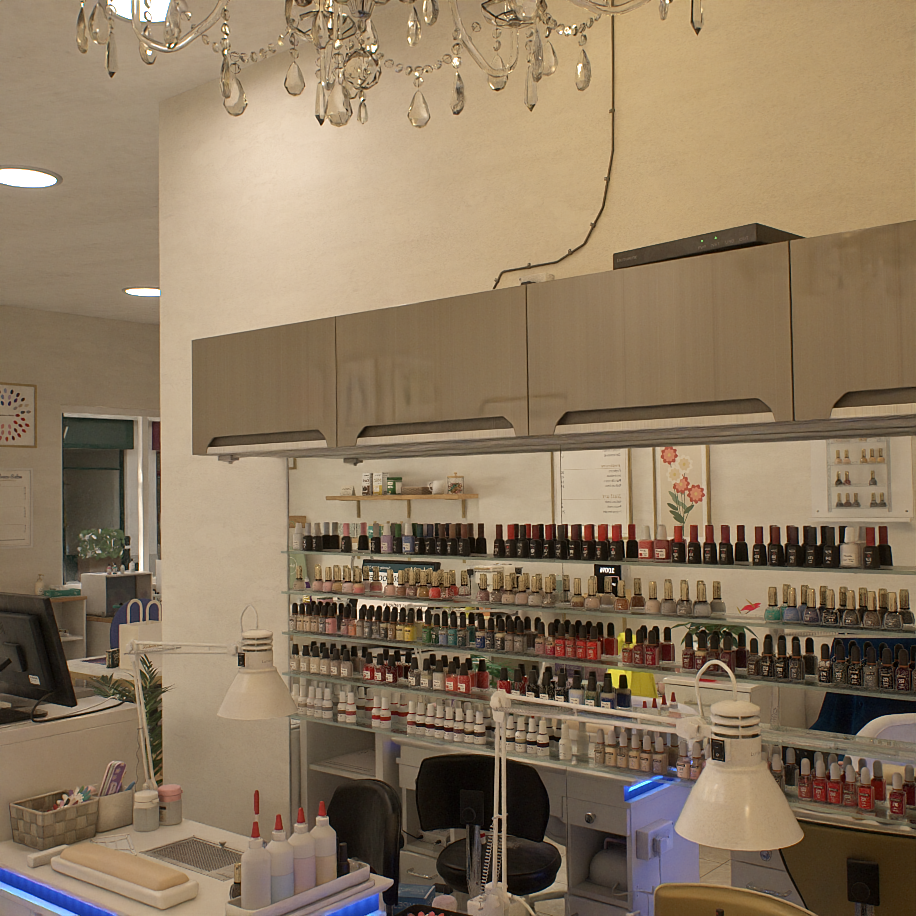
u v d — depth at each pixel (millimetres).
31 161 4389
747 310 2007
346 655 3055
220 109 3534
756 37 2355
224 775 3468
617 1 2580
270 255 3365
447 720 2813
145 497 8519
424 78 2969
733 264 2026
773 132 2327
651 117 2517
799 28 2294
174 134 3691
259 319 3394
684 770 2376
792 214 2297
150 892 2177
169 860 2459
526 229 2741
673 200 2477
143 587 8095
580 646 2551
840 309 1897
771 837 1537
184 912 2152
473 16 2862
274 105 3364
